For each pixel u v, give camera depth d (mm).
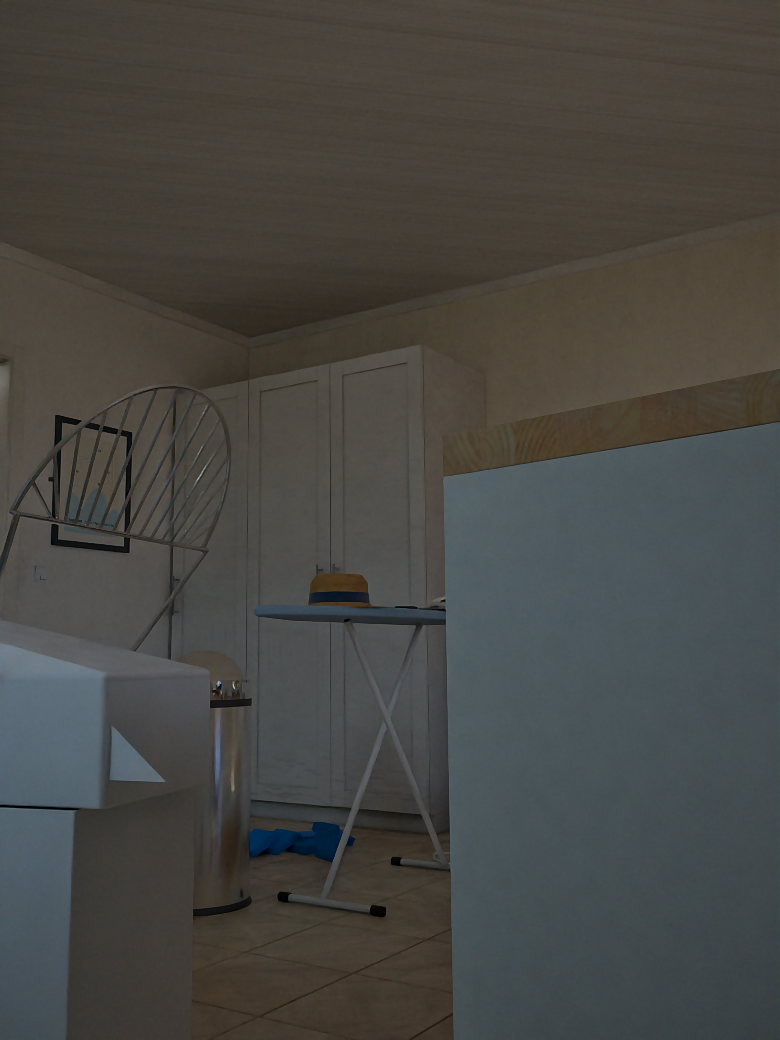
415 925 2780
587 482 814
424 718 4234
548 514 837
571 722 804
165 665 1551
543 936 803
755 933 693
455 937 860
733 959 701
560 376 4721
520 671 841
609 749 779
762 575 712
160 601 5090
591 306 4673
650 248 4519
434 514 4423
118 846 1409
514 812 832
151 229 4311
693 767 733
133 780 1327
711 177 3901
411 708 4283
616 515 794
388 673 4365
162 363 5240
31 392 4543
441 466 4510
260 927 2778
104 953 1367
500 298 4944
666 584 760
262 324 5545
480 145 3635
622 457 795
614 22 2942
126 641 4883
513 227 4330
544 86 3265
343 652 4499
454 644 890
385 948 2563
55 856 1324
